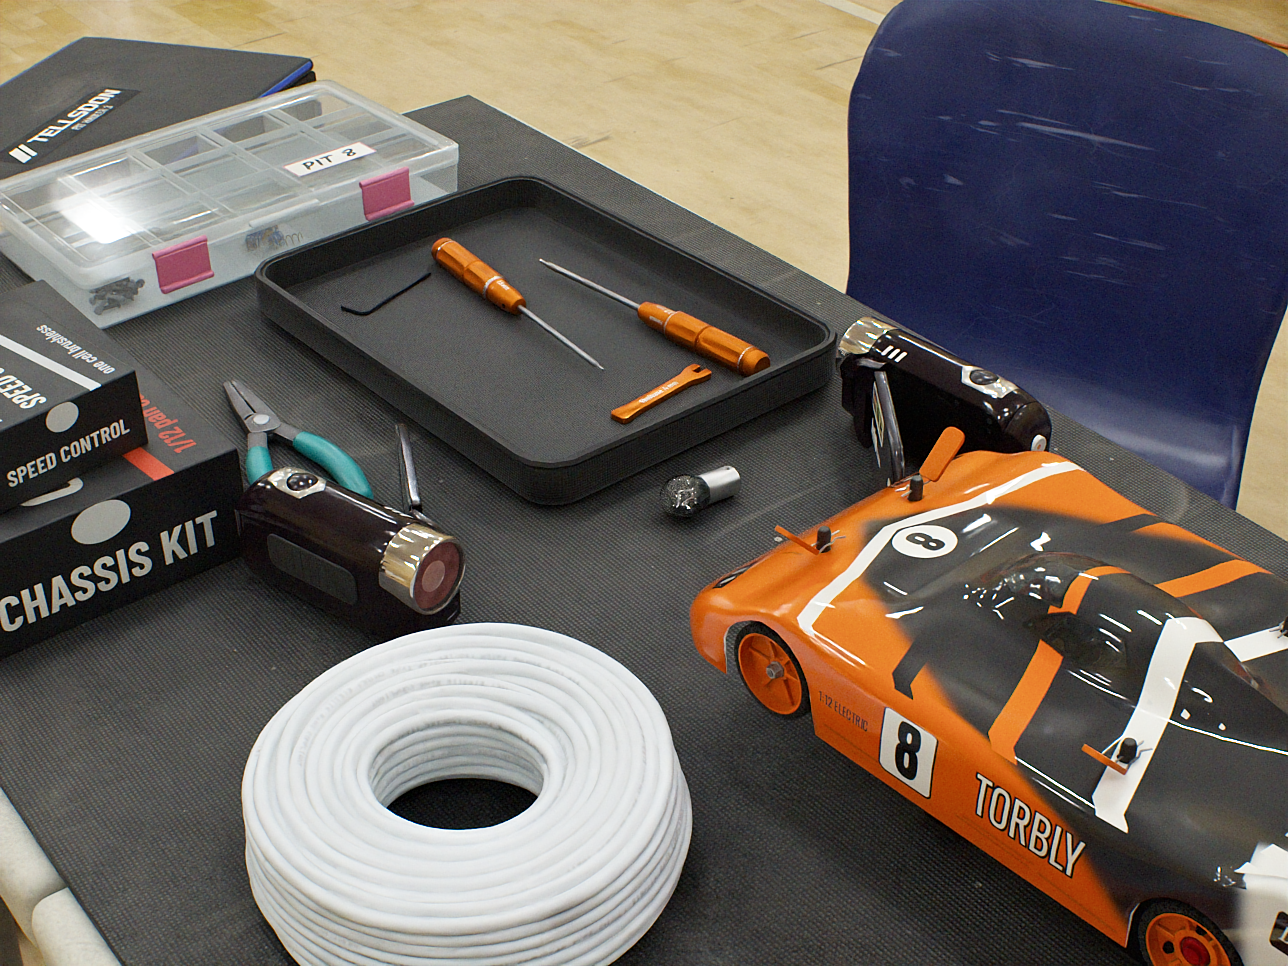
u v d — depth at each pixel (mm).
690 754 776
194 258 1099
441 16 3700
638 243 1124
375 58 3507
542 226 1182
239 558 896
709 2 3747
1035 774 617
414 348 1053
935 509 762
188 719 797
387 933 634
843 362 959
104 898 708
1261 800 600
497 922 631
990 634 681
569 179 1256
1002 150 1503
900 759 664
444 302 1098
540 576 881
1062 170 1484
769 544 900
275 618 856
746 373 1014
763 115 3237
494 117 1350
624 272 1127
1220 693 634
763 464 959
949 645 678
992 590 694
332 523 821
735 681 815
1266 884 547
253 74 2104
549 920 639
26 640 836
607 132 3180
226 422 1001
